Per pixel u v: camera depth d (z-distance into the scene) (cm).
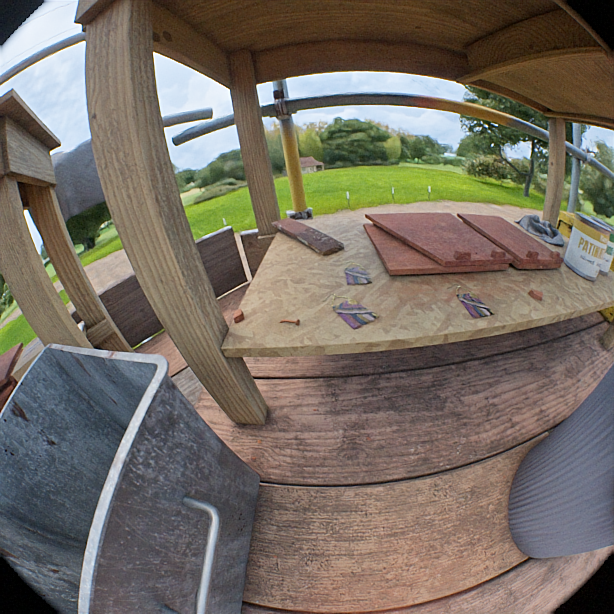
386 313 27.8
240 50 33.9
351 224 58.9
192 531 11.6
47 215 26.7
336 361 50.3
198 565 9.7
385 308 28.6
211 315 26.0
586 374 25.1
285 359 52.9
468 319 24.1
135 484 8.6
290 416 40.5
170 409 14.4
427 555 15.1
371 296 31.2
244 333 28.6
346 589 13.4
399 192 1466.9
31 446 10.5
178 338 26.3
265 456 34.1
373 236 46.7
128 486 8.0
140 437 10.6
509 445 24.5
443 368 42.8
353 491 27.1
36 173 16.7
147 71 10.4
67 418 19.3
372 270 37.1
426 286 31.2
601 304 17.5
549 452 14.1
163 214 17.5
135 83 9.8
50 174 23.4
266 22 23.3
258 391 38.6
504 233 38.5
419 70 36.4
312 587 14.2
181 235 20.5
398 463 29.4
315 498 27.0
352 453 32.7
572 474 7.2
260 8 17.8
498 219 45.6
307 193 1769.0
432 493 23.5
